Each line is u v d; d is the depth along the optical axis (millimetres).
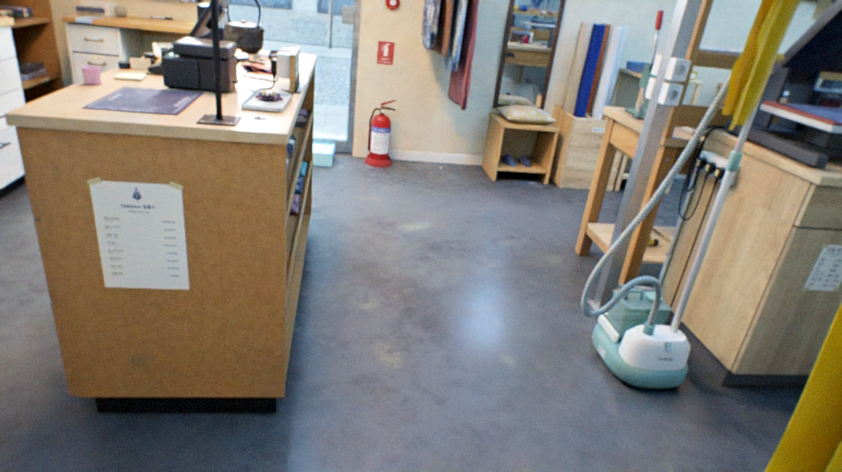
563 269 2822
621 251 2362
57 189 1314
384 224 3099
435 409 1794
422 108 4102
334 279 2485
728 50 2126
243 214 1395
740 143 1710
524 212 3502
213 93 1618
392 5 3751
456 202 3536
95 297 1446
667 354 1944
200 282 1462
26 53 3611
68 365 1527
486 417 1785
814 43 1769
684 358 1971
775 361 1986
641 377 1957
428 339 2142
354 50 3919
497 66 4034
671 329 2003
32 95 3723
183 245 1411
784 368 2006
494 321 2309
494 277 2664
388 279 2537
